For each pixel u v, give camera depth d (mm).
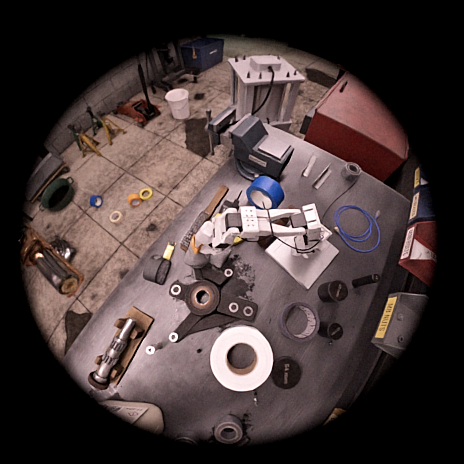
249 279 557
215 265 560
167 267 551
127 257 1517
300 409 425
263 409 429
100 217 1661
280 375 443
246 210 333
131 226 1622
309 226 334
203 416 424
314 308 524
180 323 484
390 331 296
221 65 2702
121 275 1462
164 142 2001
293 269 552
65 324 1312
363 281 492
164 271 536
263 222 342
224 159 1893
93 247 1552
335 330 437
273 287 548
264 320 514
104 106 2144
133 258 1514
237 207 422
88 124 2113
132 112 2041
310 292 541
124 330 452
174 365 472
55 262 1121
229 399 441
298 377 439
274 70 1098
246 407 432
